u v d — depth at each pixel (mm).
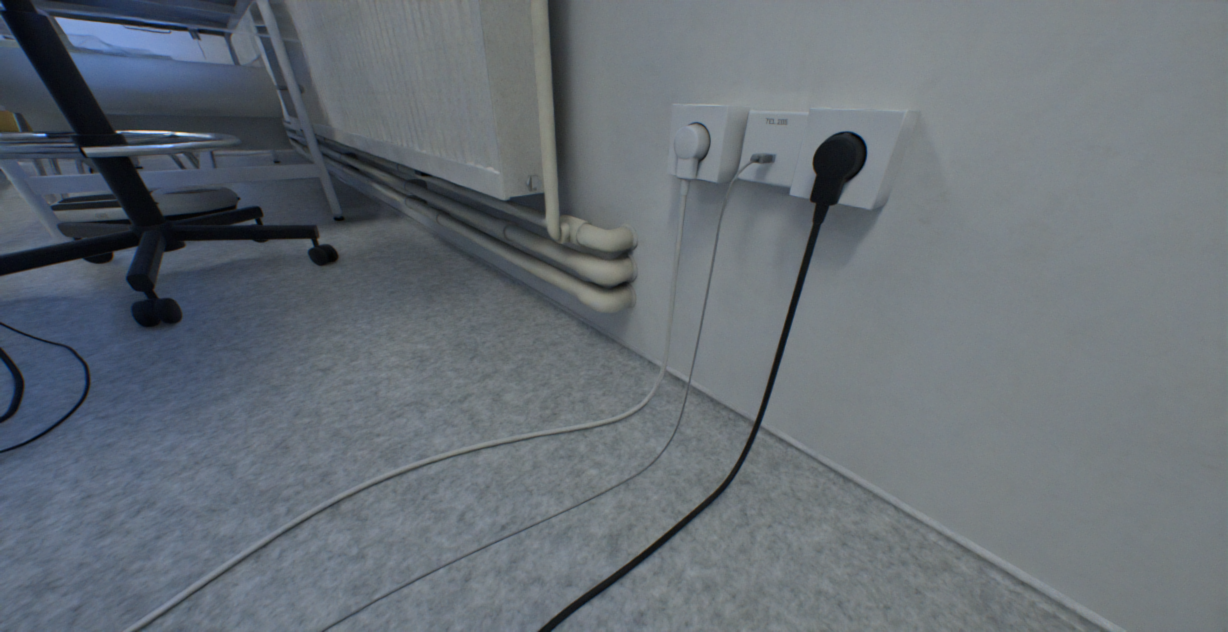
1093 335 273
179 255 1005
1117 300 260
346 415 523
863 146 296
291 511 399
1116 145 239
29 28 645
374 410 533
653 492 436
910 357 362
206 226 868
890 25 295
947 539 391
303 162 2495
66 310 737
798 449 487
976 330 320
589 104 550
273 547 367
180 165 1470
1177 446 262
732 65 389
